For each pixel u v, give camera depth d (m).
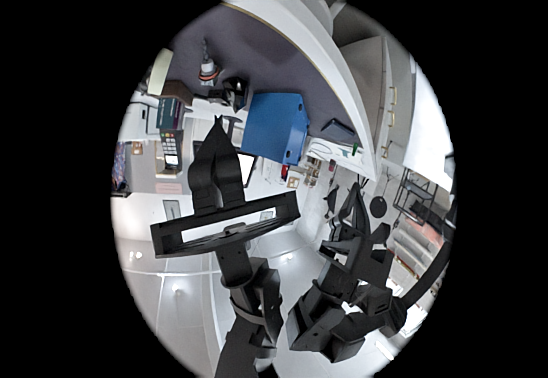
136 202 0.928
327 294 0.082
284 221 0.083
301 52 0.053
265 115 0.158
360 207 0.113
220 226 3.158
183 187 1.980
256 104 0.160
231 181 0.068
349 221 3.247
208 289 1.590
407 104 0.271
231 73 0.093
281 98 0.140
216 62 0.064
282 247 4.331
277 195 0.092
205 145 0.063
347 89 0.076
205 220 0.058
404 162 0.233
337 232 0.108
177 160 0.261
